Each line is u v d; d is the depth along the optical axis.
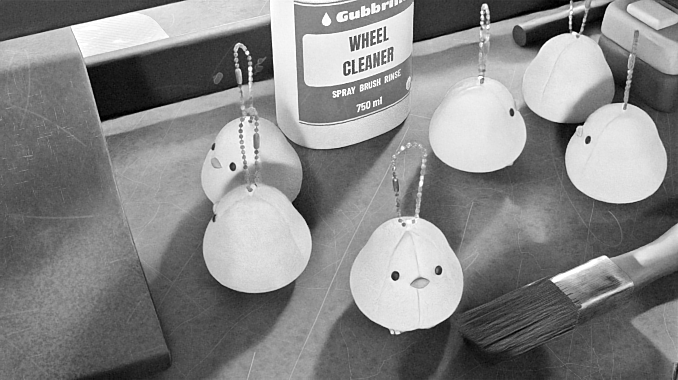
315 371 0.566
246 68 0.772
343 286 0.615
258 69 0.777
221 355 0.575
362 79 0.690
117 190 0.608
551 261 0.629
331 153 0.712
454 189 0.681
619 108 0.655
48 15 0.199
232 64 0.766
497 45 0.813
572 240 0.642
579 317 0.581
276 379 0.562
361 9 0.660
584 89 0.710
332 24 0.658
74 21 0.203
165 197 0.679
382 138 0.724
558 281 0.590
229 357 0.574
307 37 0.663
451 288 0.576
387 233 0.573
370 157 0.708
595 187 0.655
